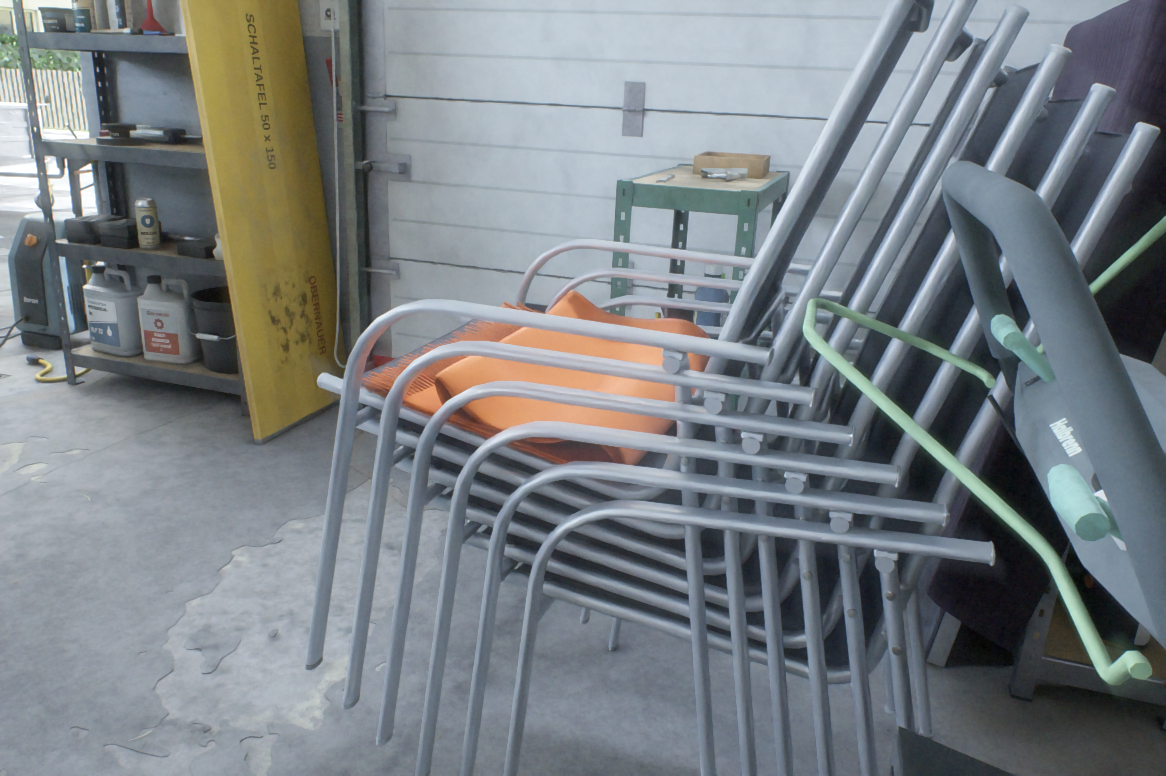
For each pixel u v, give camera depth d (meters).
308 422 2.935
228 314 2.922
